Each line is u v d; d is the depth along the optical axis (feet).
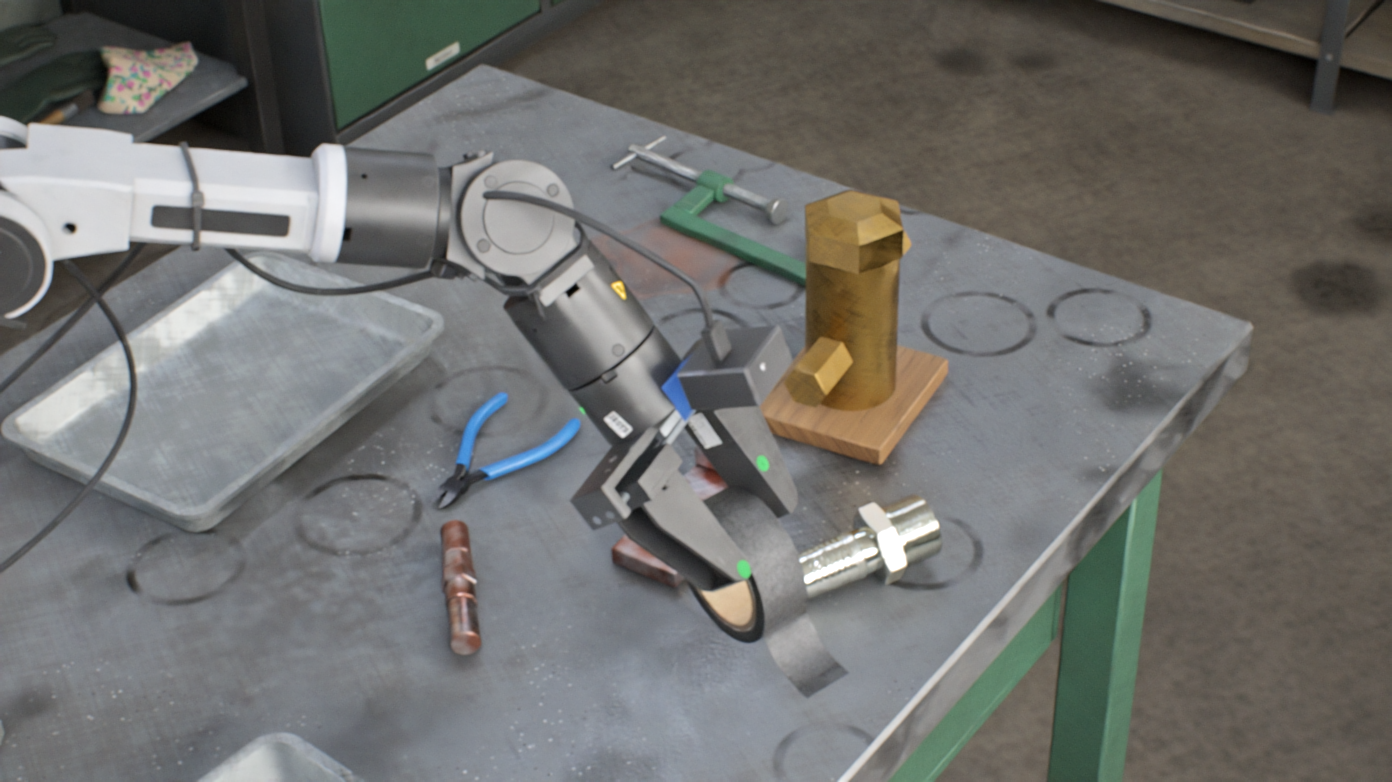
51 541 4.709
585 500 3.566
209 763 4.160
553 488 4.815
